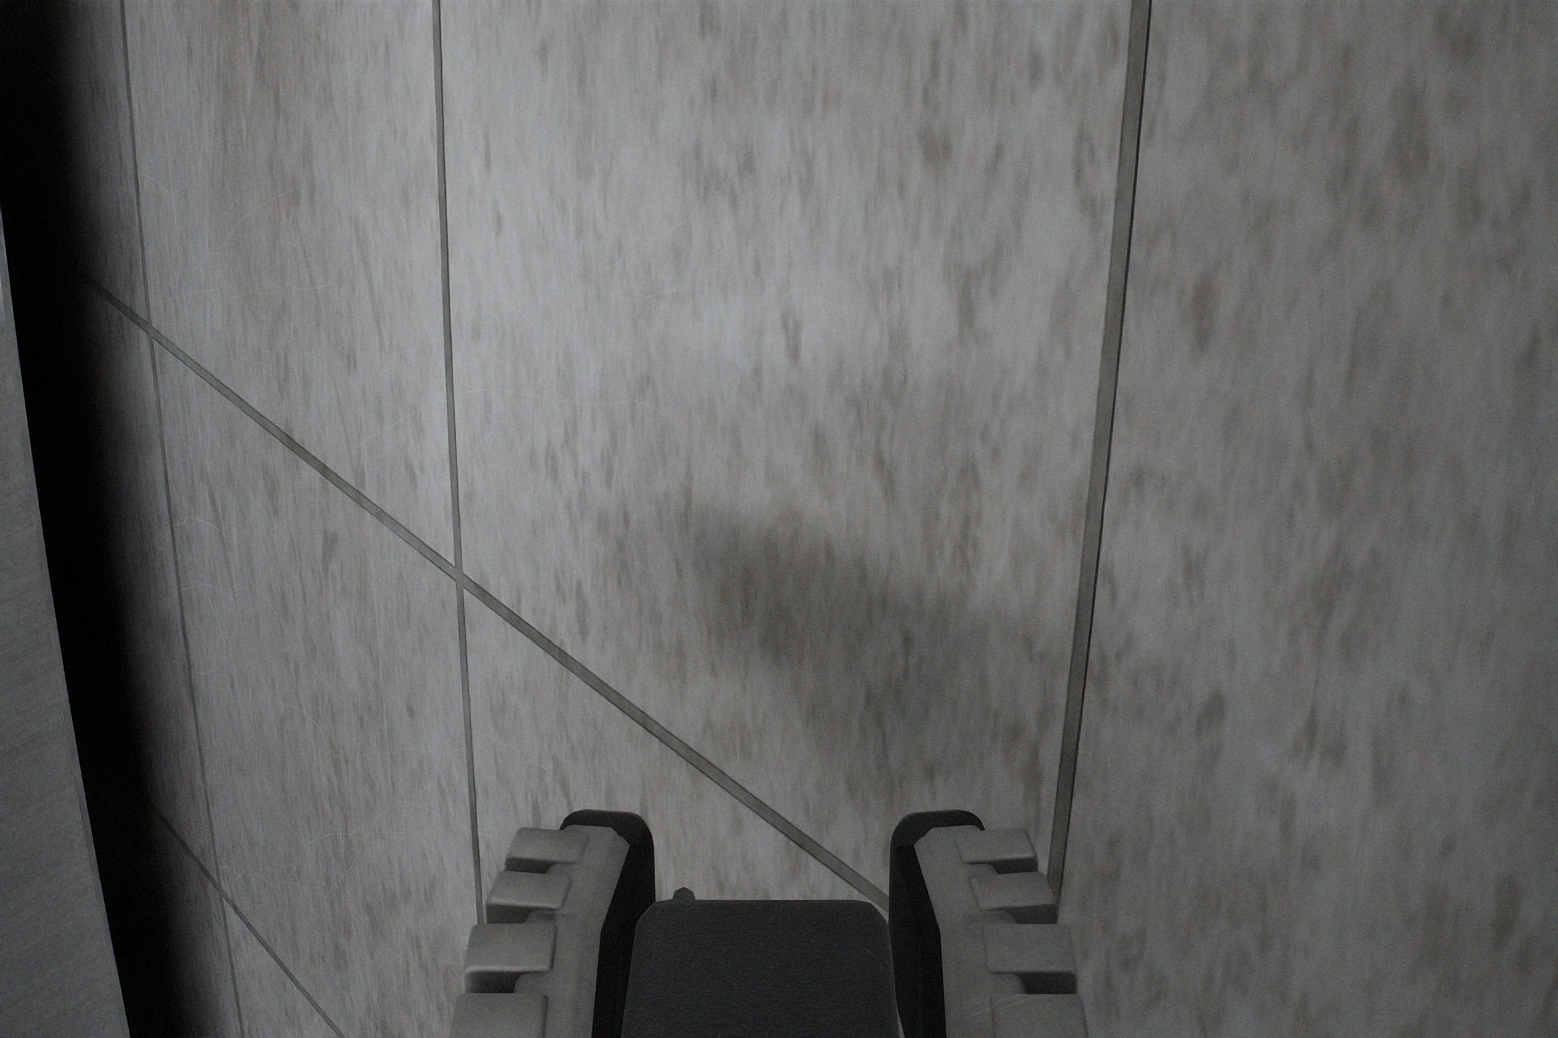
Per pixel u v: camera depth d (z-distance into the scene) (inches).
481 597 17.51
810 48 12.14
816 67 12.15
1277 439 10.11
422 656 18.81
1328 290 9.59
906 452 12.48
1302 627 10.31
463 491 17.24
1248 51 9.57
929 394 12.16
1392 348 9.38
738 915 5.63
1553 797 9.26
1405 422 9.43
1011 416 11.65
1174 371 10.55
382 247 17.25
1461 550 9.36
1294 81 9.40
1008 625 12.16
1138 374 10.77
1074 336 11.07
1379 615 9.87
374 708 20.08
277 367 19.77
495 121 15.22
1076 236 10.85
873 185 12.04
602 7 13.72
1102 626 11.52
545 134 14.72
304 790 22.38
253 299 19.83
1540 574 9.01
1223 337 10.22
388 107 16.51
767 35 12.42
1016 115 10.95
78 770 20.92
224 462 21.66
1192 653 11.00
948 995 7.91
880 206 12.04
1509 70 8.42
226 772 24.50
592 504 15.59
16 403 18.88
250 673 22.78
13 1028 21.06
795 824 14.58
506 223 15.49
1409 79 8.87
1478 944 9.87
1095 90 10.44
